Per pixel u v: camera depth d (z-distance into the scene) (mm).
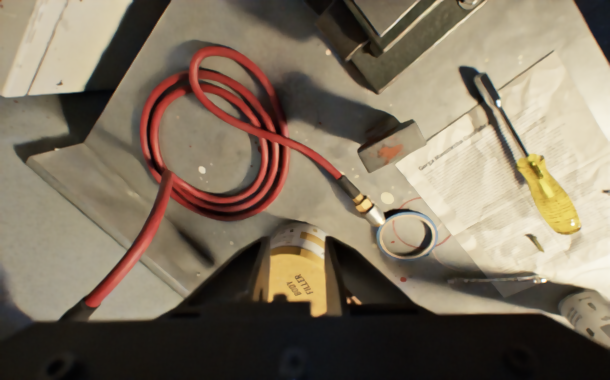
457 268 432
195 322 50
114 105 422
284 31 339
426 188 387
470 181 372
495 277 426
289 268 377
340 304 77
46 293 335
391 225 422
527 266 409
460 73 324
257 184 421
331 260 98
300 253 369
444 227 408
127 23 417
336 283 85
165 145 435
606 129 321
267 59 355
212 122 405
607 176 340
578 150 334
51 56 365
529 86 316
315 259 371
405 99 346
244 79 371
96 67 443
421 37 301
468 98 333
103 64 449
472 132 347
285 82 363
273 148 392
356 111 362
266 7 331
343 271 117
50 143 448
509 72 315
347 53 272
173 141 429
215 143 418
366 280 105
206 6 343
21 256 338
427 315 52
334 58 341
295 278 382
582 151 334
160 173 458
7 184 371
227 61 365
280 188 418
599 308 377
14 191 372
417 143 281
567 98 314
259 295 90
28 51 332
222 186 447
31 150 419
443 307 468
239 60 351
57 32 344
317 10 308
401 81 338
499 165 357
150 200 486
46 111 476
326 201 425
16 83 354
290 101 372
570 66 303
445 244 419
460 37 310
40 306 324
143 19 435
